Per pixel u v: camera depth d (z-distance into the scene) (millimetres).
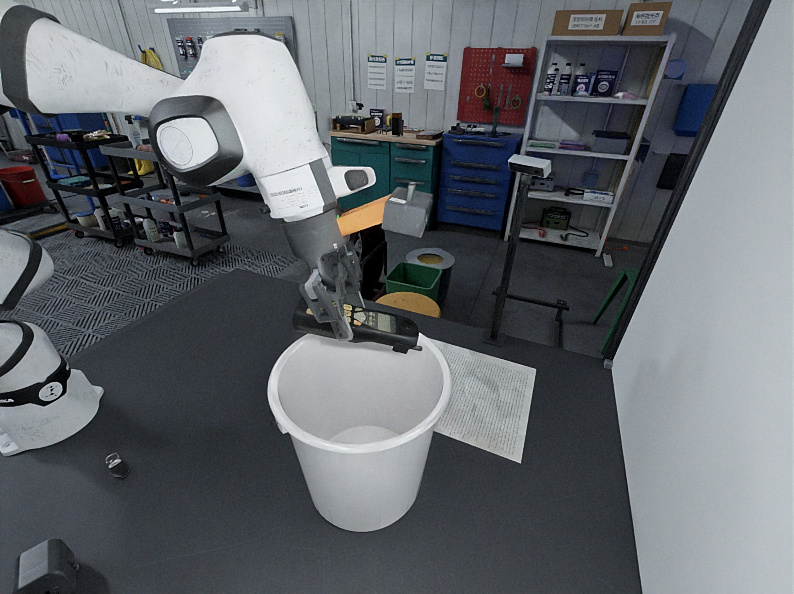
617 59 3045
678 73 2691
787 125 464
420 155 3430
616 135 2955
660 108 3095
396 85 3771
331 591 540
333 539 600
